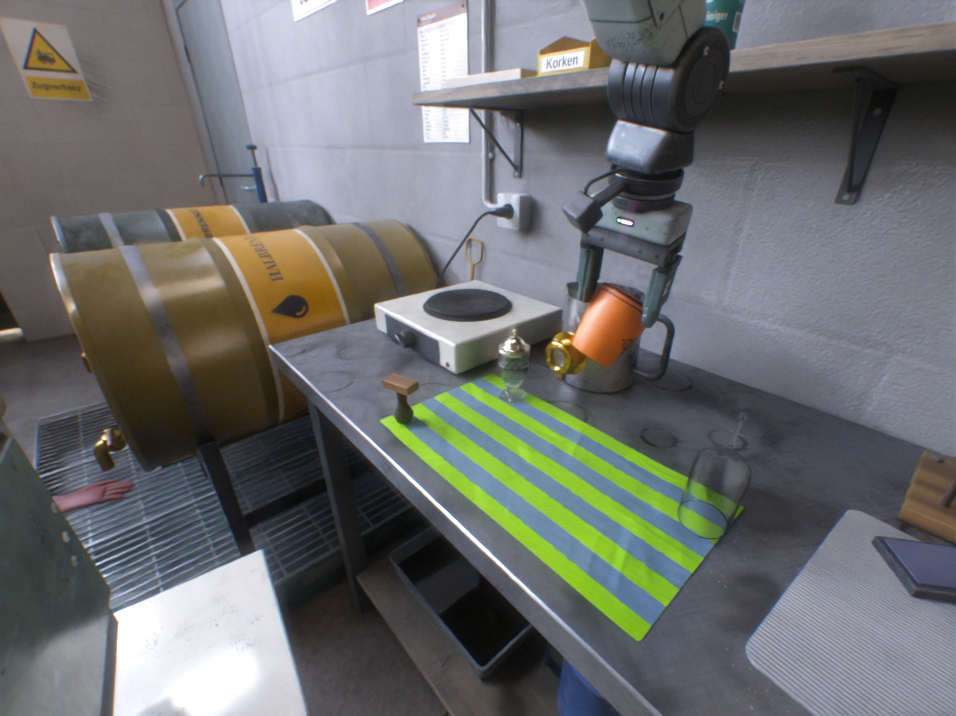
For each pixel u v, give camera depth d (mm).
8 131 2660
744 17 641
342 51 1460
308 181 2000
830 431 659
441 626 1057
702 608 405
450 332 814
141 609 365
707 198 755
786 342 732
